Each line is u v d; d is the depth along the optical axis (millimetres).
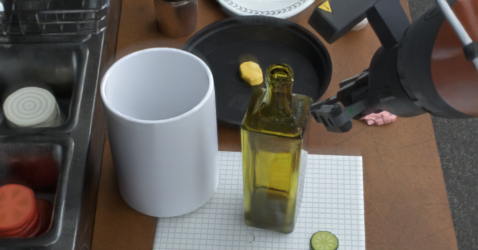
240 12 1442
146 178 1138
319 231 1175
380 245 1164
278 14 1439
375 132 1296
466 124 2486
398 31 809
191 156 1124
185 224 1190
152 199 1167
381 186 1229
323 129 1301
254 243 1168
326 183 1234
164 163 1115
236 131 1301
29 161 1199
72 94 1236
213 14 1475
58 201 1109
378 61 825
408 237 1172
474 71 672
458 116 760
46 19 1330
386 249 1160
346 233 1177
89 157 1172
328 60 1343
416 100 774
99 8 1263
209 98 1099
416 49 747
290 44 1412
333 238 1167
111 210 1208
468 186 2340
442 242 1166
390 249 1160
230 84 1361
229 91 1351
